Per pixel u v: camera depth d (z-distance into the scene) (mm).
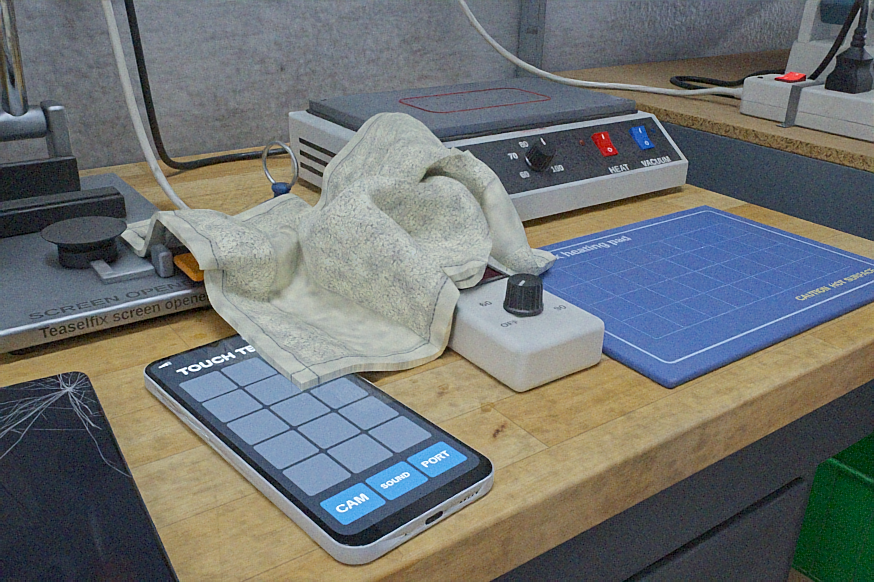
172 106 740
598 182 626
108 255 470
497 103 668
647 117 694
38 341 403
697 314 460
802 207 703
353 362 381
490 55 930
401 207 439
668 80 950
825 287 500
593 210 642
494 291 430
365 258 417
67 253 461
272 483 305
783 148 706
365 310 439
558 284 494
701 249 555
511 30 936
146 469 326
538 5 902
